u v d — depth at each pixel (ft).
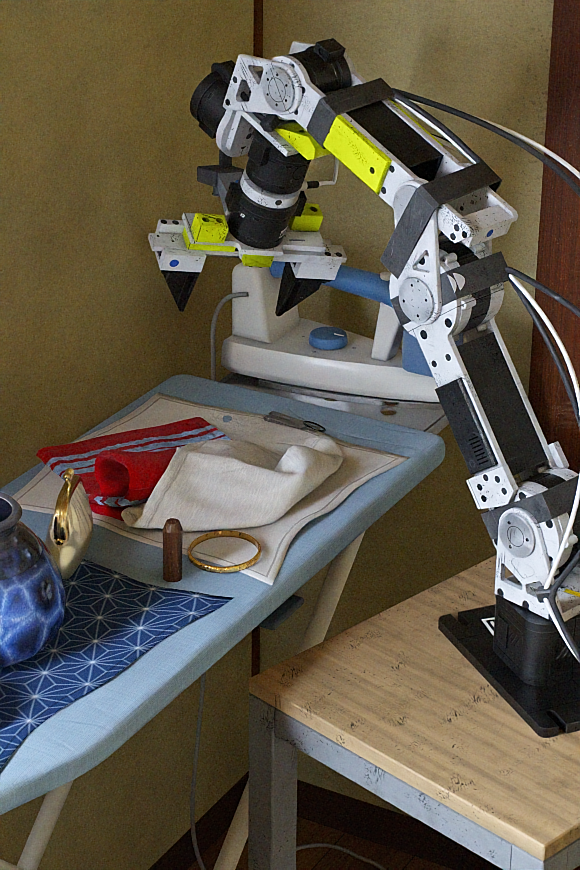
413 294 6.210
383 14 7.893
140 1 7.421
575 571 6.403
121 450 7.118
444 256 6.146
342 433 7.329
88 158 7.350
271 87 6.394
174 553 6.334
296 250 6.897
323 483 6.967
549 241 7.877
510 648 6.363
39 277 7.246
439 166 6.288
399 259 6.217
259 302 7.755
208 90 6.702
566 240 7.841
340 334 7.787
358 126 6.235
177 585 6.360
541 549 6.152
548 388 8.114
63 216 7.293
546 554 6.161
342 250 7.023
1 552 5.796
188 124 7.891
